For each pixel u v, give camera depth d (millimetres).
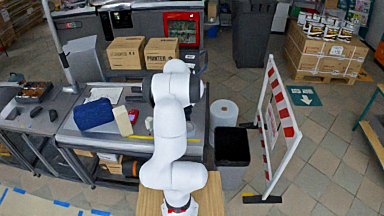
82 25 3739
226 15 4810
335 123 2514
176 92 690
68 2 7193
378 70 3615
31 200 1667
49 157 1945
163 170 693
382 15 3822
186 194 758
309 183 1893
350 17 4262
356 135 2331
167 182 705
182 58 2021
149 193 1027
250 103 2845
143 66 1919
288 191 1848
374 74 3481
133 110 1476
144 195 1016
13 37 4913
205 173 735
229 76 3340
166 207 885
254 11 2857
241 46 3223
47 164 1651
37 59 4007
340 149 2186
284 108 1424
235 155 2045
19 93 1613
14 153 1616
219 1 4185
